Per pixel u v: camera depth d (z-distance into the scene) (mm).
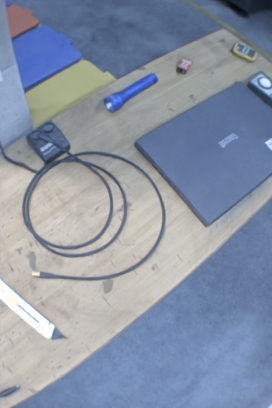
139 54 1980
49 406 1174
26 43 1281
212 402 1213
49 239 648
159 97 806
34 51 1258
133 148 741
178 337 1334
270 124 764
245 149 729
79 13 2157
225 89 801
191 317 1371
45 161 703
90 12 2164
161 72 843
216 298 1408
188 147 721
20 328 575
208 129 744
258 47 2110
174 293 1410
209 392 1234
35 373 541
